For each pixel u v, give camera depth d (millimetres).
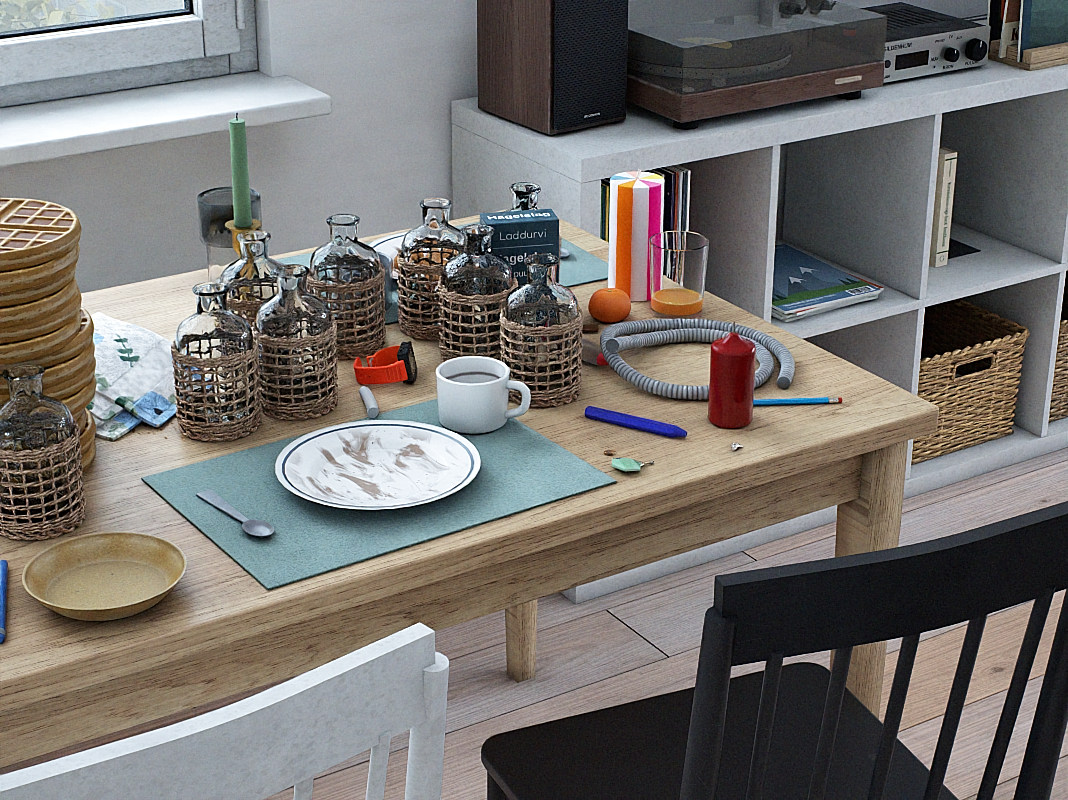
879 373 3654
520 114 3152
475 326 2277
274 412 2184
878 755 1758
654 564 3382
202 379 2096
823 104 3291
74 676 1724
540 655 3166
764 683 1643
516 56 3123
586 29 3068
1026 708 3030
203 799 1413
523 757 2106
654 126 3168
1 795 1325
